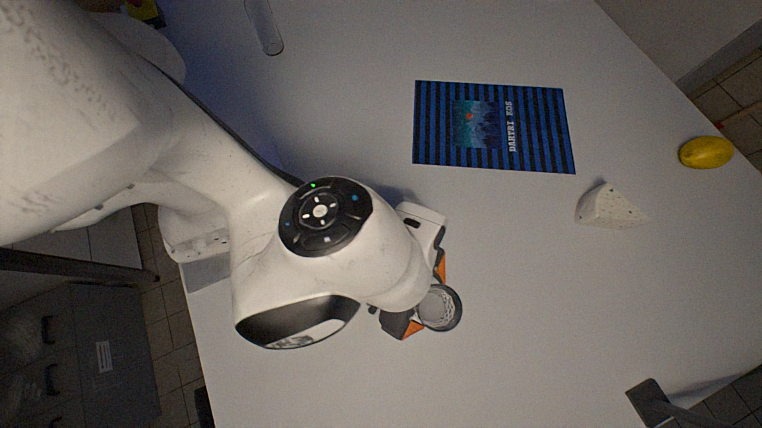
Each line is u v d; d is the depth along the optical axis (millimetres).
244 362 558
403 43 812
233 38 821
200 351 565
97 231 1179
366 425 524
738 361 554
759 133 1138
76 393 948
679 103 742
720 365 552
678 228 637
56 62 88
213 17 848
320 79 773
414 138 712
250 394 541
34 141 85
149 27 331
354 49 806
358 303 262
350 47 808
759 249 622
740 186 668
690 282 601
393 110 740
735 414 1215
